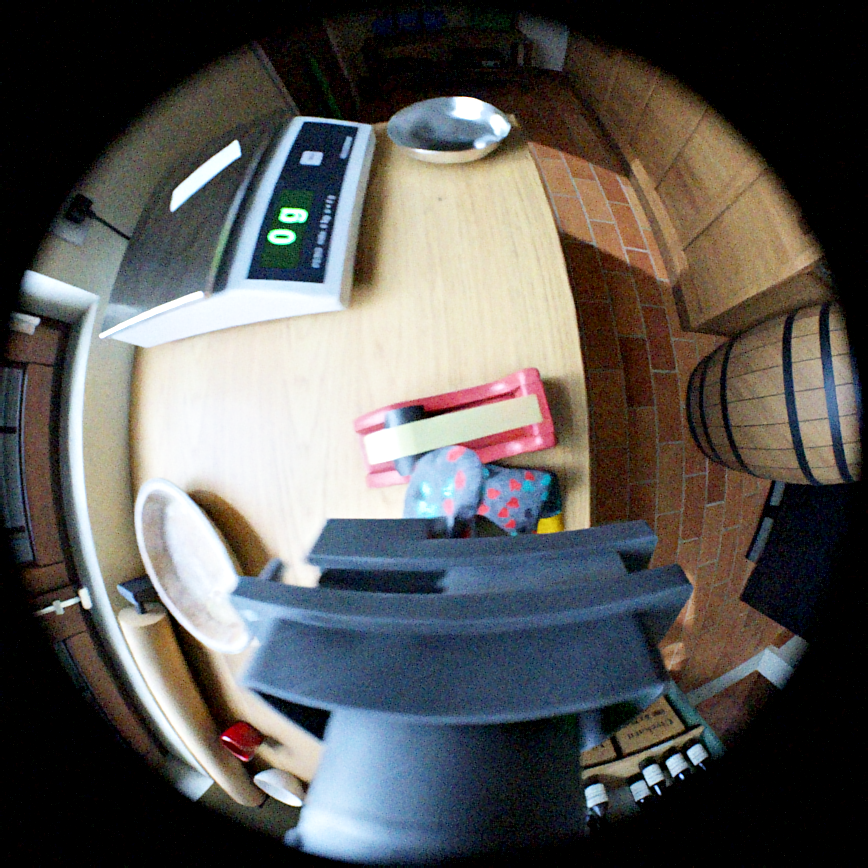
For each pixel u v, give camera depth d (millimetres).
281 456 288
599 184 1067
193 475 303
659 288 1034
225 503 296
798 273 318
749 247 483
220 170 197
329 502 281
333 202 238
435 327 273
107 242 223
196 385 305
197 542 293
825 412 299
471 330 269
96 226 188
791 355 407
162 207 208
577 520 255
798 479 461
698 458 1005
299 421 286
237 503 294
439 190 276
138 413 321
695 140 457
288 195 221
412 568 68
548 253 262
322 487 282
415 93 1191
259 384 293
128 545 300
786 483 847
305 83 608
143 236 210
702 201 612
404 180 281
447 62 1031
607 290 1068
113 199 197
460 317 271
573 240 1085
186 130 270
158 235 205
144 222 213
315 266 235
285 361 290
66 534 242
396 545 72
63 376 253
